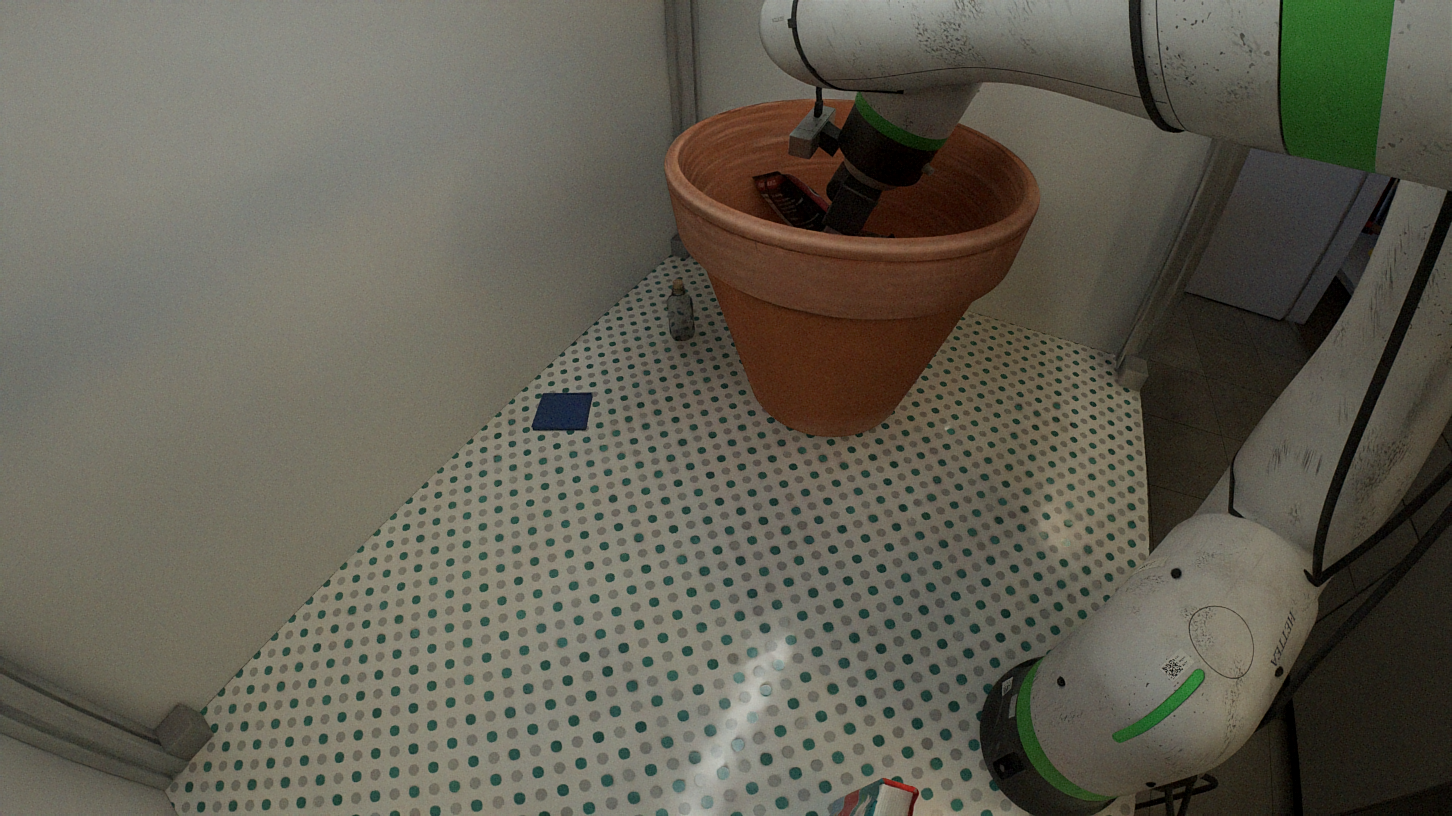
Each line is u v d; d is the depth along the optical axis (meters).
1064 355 0.813
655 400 0.761
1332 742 0.653
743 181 0.712
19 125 0.206
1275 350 1.889
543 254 0.741
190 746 0.344
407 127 0.496
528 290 0.734
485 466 0.668
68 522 0.273
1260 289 2.025
